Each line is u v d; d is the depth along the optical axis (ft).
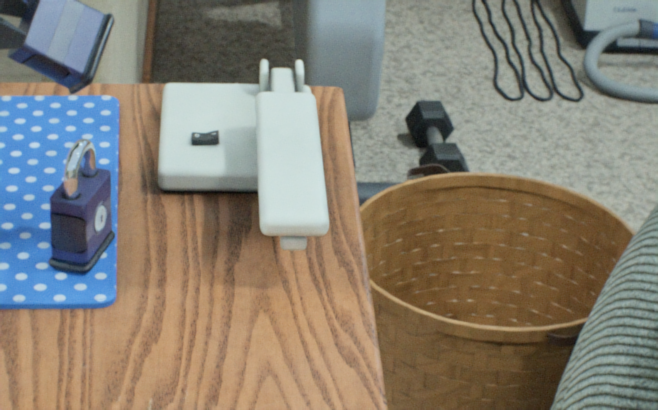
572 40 10.948
